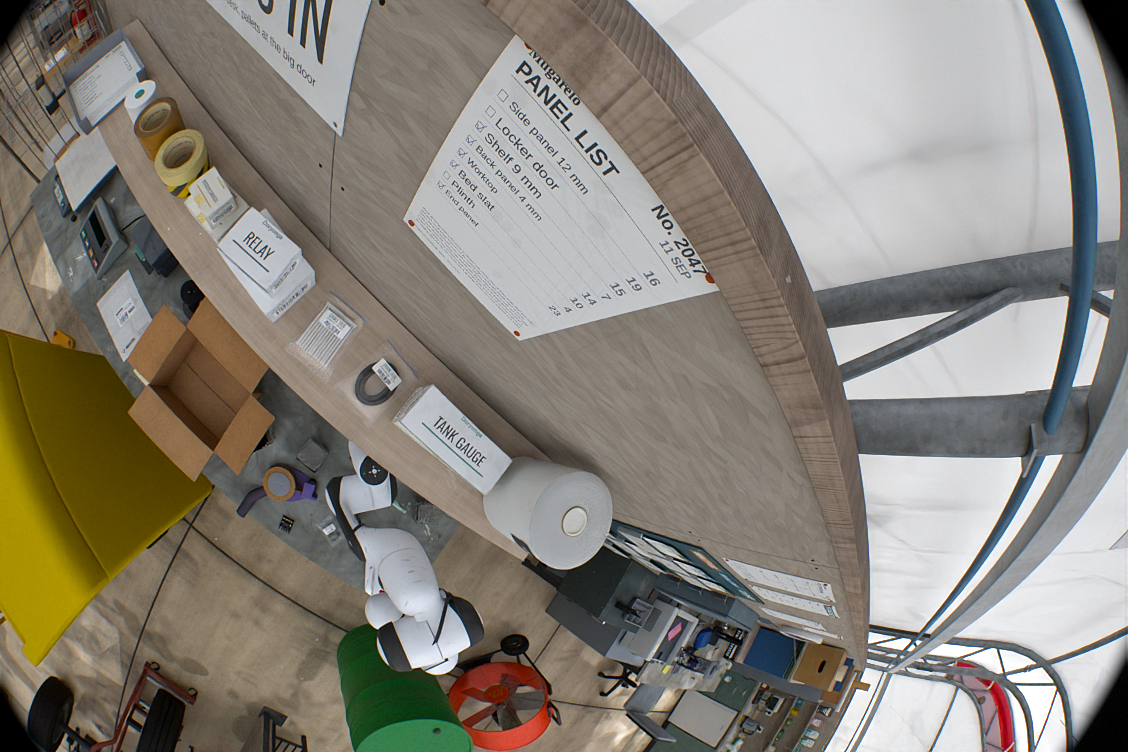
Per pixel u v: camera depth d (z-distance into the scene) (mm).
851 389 655
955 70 145
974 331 356
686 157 161
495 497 729
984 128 163
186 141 373
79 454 424
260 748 822
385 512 1106
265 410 797
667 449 477
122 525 511
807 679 1262
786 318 201
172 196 411
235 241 416
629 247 246
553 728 2321
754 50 319
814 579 577
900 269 408
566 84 167
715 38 335
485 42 165
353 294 654
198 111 414
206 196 395
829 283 526
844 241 452
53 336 646
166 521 773
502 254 334
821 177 404
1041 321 222
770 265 185
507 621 2232
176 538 1128
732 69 360
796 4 231
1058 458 250
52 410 338
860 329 543
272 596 1414
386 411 680
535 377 535
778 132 396
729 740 2536
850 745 1769
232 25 196
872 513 916
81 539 300
